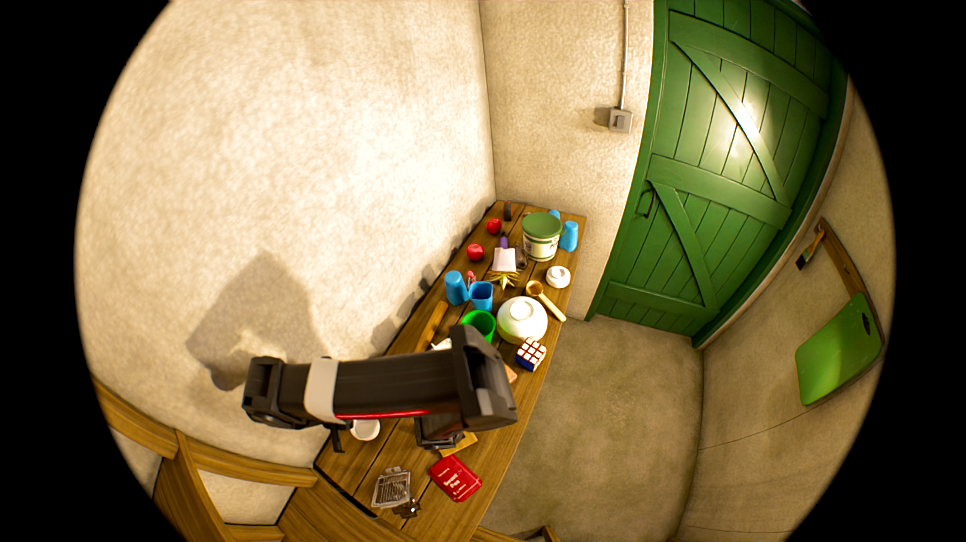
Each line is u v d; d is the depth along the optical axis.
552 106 0.766
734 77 0.381
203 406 0.174
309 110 0.295
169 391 0.116
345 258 0.473
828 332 0.222
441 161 0.702
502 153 0.996
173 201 0.133
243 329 0.271
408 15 0.366
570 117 0.768
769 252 0.661
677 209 0.846
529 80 0.725
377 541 0.268
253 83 0.183
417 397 0.172
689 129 0.624
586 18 0.478
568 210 1.058
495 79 0.767
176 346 0.146
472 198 0.957
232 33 0.103
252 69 0.169
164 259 0.131
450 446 0.393
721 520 0.280
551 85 0.708
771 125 0.386
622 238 1.028
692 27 0.343
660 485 0.726
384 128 0.466
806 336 0.362
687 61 0.455
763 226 0.640
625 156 0.774
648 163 0.771
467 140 0.800
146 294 0.102
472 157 0.867
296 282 0.369
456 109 0.684
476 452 0.453
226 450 0.192
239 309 0.263
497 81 0.771
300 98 0.269
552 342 0.640
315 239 0.392
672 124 0.650
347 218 0.453
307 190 0.349
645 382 1.194
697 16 0.306
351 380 0.179
